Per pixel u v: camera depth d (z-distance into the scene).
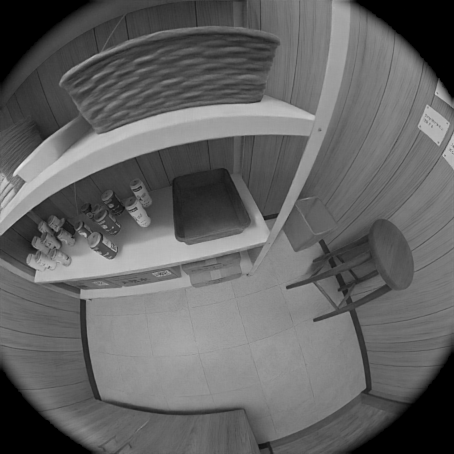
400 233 0.321
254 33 0.079
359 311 0.616
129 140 0.137
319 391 0.416
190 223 0.544
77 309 0.669
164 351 0.659
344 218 0.738
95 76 0.081
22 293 0.262
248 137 0.555
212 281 0.735
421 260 0.243
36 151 0.106
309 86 0.363
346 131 0.528
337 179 0.722
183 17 0.119
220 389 0.521
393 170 0.345
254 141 0.577
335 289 0.818
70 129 0.173
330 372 0.486
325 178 0.822
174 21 0.126
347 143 0.557
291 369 0.561
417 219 0.266
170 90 0.149
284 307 0.798
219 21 0.149
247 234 0.512
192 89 0.156
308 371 0.530
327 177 0.801
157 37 0.067
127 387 0.463
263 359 0.624
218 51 0.108
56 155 0.152
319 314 0.741
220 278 0.719
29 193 0.110
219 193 0.626
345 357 0.521
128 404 0.371
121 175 0.542
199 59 0.113
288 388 0.482
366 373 0.364
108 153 0.139
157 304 0.831
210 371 0.595
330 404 0.314
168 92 0.149
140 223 0.511
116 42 0.126
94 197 0.574
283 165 0.726
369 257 0.340
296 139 0.594
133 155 0.155
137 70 0.103
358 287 0.650
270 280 0.905
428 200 0.197
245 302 0.836
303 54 0.244
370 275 0.493
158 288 0.800
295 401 0.409
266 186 0.843
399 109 0.181
